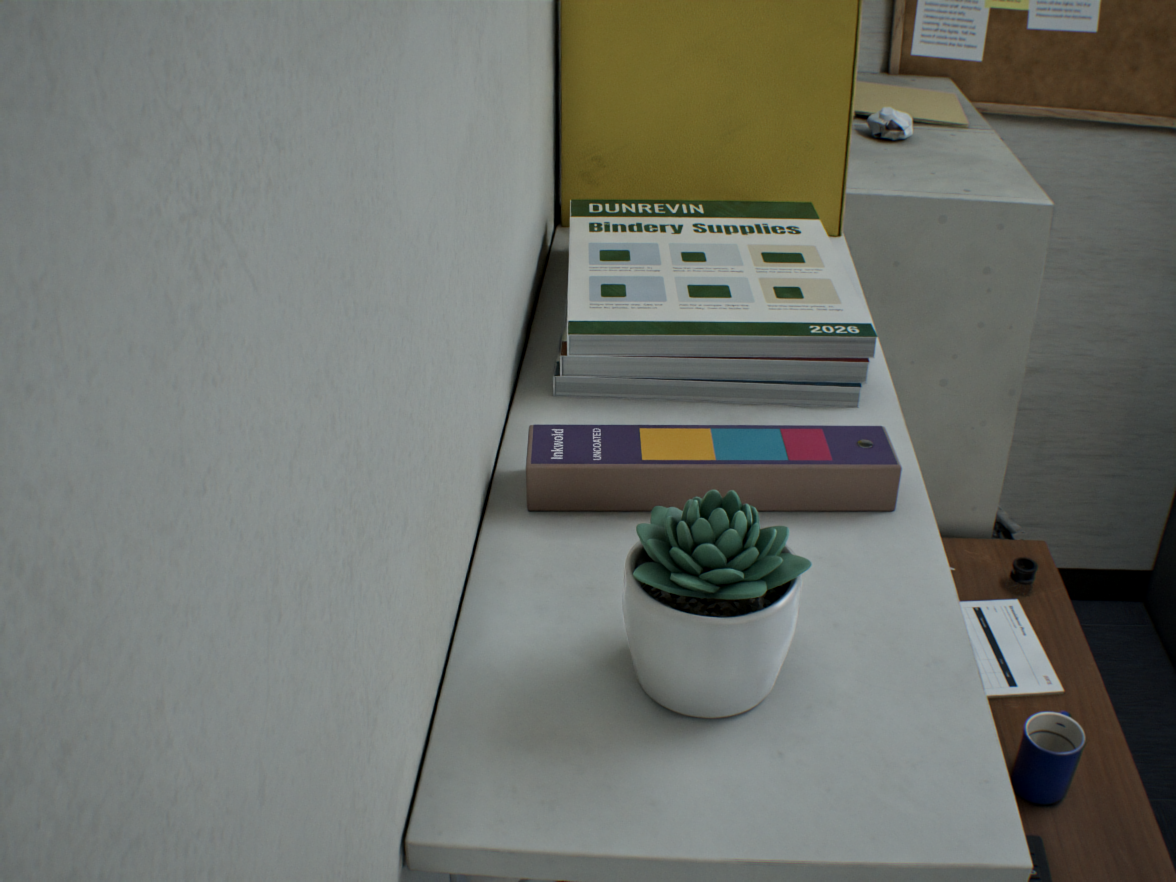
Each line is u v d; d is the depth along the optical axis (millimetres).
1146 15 2297
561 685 596
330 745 392
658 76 1060
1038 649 1751
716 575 538
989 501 2000
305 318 349
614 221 1015
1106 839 1436
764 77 1052
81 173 204
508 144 785
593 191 1119
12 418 185
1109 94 2389
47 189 192
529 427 751
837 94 1054
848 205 1764
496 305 762
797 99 1060
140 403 236
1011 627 1797
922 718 572
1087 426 2800
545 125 1022
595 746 560
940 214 1758
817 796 531
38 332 193
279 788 336
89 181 208
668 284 900
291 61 320
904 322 1851
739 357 833
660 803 529
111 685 225
